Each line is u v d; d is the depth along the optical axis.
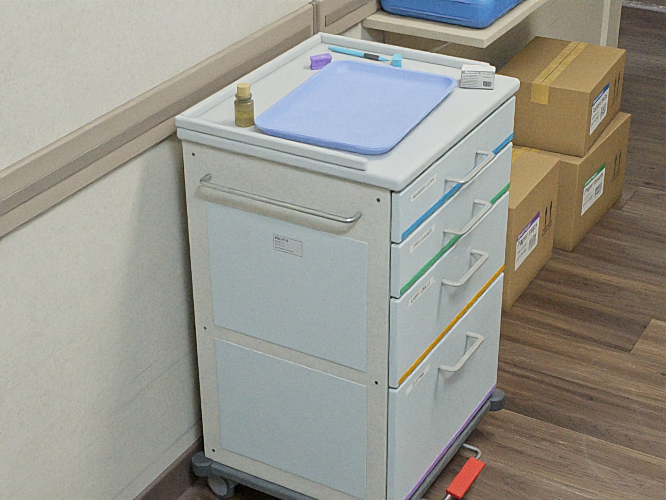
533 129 3.432
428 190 2.114
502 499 2.596
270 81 2.363
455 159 2.187
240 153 2.139
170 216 2.333
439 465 2.521
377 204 2.049
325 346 2.241
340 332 2.209
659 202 3.762
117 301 2.249
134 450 2.416
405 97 2.282
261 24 2.451
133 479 2.437
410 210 2.067
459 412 2.530
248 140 2.114
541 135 3.429
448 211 2.216
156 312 2.368
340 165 2.042
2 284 1.968
